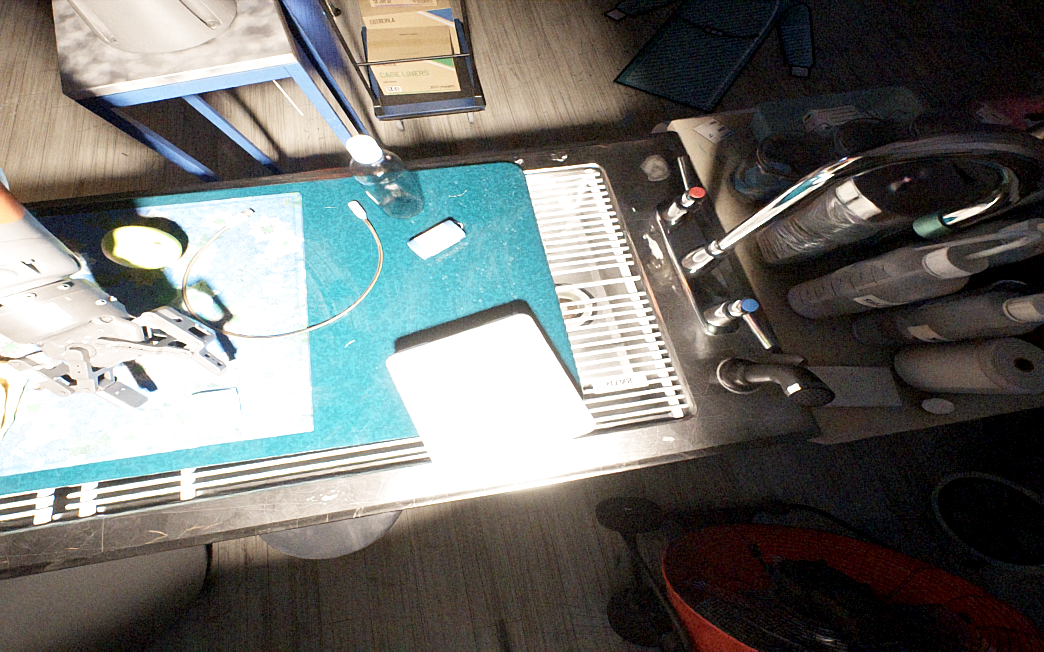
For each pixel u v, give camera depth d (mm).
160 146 706
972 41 1947
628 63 1834
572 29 1909
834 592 733
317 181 503
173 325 338
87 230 468
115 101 604
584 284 496
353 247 474
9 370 400
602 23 1928
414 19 1442
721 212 536
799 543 1064
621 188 545
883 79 1848
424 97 1546
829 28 1953
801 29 1935
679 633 716
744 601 882
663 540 1195
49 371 336
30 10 1867
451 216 491
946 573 817
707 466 1268
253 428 399
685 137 577
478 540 1184
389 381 422
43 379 332
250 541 1169
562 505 1221
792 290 488
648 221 528
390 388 420
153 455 393
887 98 582
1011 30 1979
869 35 1944
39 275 290
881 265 363
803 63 1861
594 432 449
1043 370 372
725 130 579
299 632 1099
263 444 398
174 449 391
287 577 1142
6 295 283
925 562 851
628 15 1941
